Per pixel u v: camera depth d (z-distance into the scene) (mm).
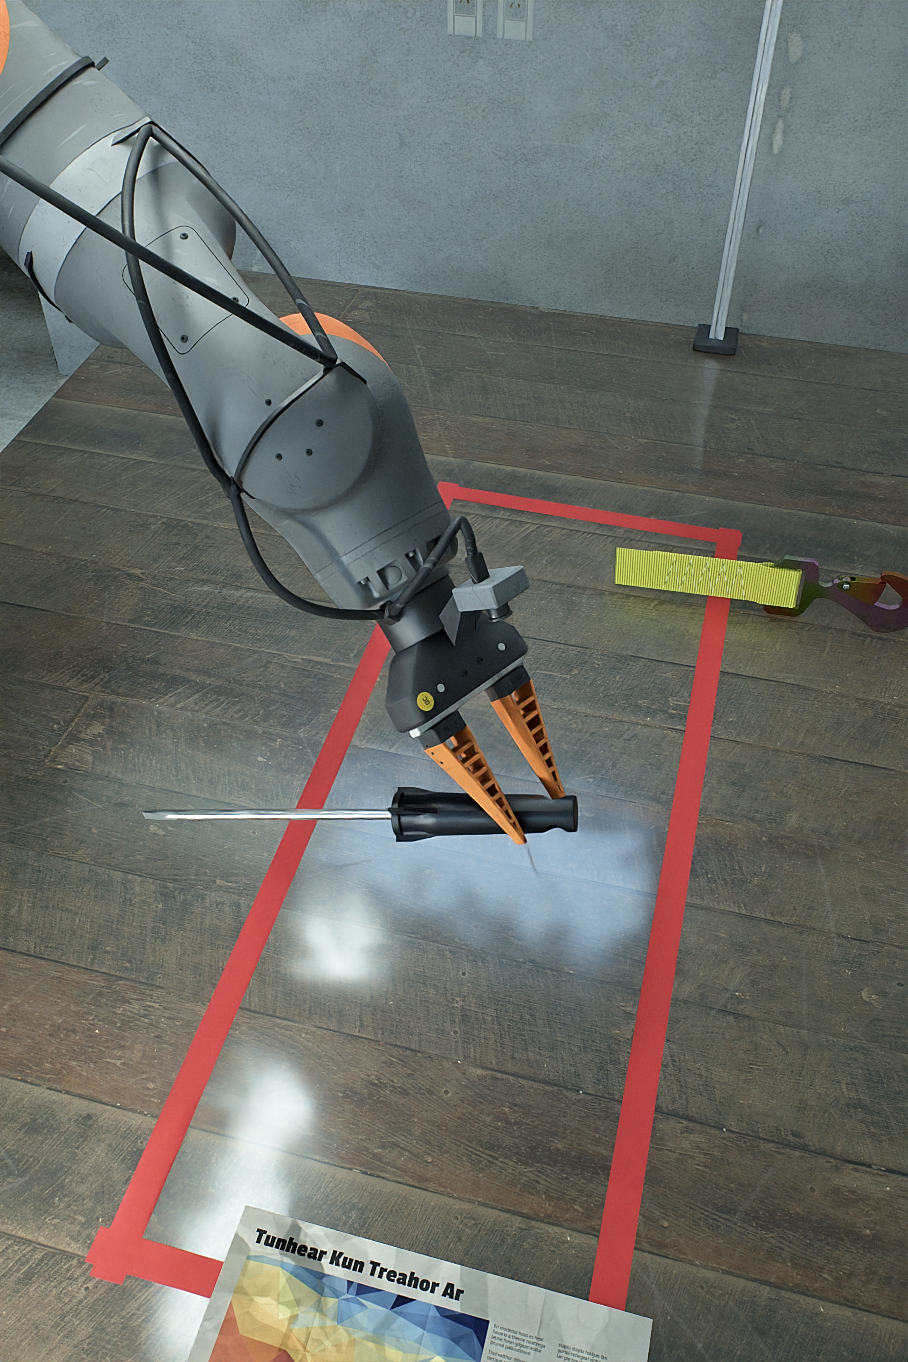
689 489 1477
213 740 1187
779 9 1404
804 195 2377
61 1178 882
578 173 2465
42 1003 983
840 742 1182
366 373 759
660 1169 885
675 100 2318
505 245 2616
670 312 2622
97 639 1291
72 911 1046
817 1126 907
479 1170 885
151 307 684
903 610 1264
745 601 1330
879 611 1273
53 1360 797
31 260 774
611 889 1060
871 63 2185
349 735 1191
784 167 2350
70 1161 891
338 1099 924
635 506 1453
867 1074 937
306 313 721
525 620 1309
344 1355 798
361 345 784
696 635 1291
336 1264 838
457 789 1141
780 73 2236
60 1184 879
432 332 1750
